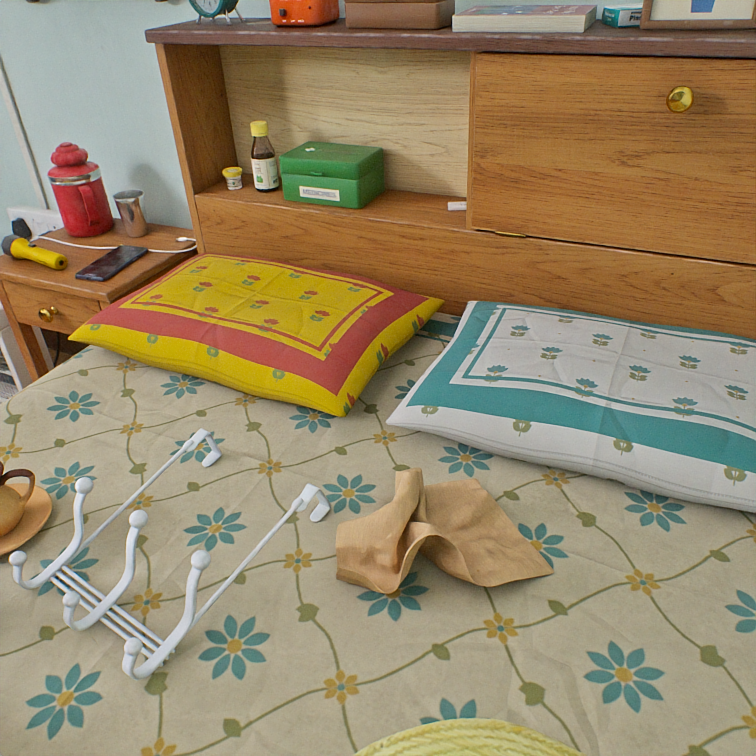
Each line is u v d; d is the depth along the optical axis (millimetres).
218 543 803
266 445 951
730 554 755
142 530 826
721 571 737
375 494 860
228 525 827
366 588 739
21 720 632
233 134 1444
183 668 669
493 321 1026
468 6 1128
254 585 749
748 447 766
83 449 962
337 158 1246
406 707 625
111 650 689
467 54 1155
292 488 876
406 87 1230
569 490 850
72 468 928
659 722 603
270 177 1347
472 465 897
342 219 1250
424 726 606
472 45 982
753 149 910
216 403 1041
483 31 991
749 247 977
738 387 852
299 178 1279
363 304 1090
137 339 1081
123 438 979
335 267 1315
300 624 705
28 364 1618
